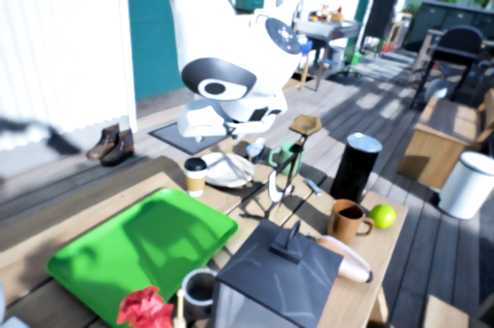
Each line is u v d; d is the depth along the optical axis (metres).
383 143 3.223
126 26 2.221
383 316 0.901
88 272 0.634
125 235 0.731
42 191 1.895
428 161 2.539
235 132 0.664
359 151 0.872
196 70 0.423
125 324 0.554
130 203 0.833
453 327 0.981
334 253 0.456
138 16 2.481
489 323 1.355
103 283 0.618
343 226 0.770
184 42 0.436
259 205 0.902
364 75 5.717
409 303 1.572
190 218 0.809
